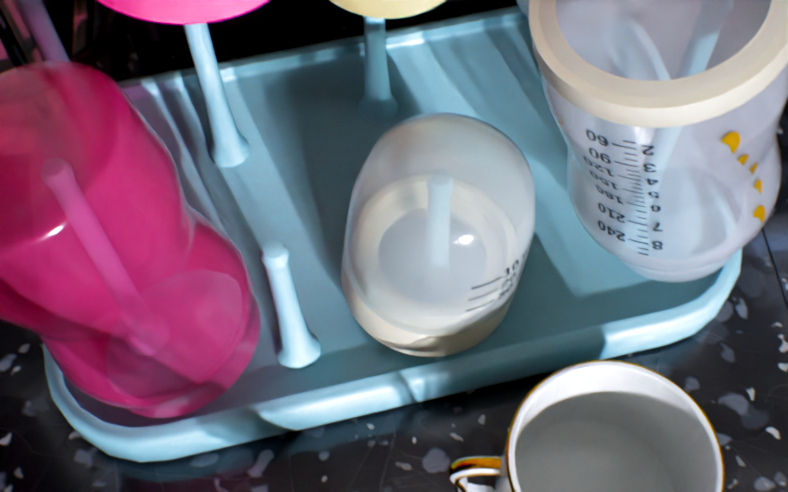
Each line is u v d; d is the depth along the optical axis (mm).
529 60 419
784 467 356
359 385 346
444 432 363
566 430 354
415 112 407
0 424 365
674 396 308
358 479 355
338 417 357
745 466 357
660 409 321
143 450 343
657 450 342
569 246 378
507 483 297
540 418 336
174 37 449
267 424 347
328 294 369
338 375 354
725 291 363
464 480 318
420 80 415
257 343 360
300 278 372
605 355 368
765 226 402
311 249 378
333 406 347
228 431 344
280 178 393
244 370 355
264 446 361
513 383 372
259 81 415
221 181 392
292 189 390
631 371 310
